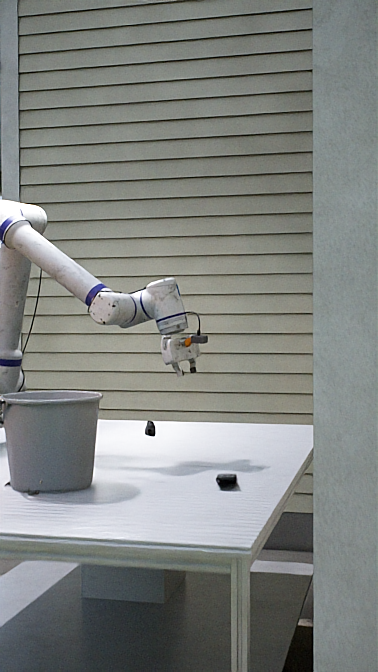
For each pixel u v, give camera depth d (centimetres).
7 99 493.1
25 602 307.7
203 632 277.6
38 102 489.6
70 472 219.3
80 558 176.7
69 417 217.3
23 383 309.3
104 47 479.9
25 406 215.9
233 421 467.1
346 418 145.5
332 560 146.7
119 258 481.0
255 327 462.5
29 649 264.1
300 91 454.0
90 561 176.2
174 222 472.4
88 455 223.5
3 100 493.7
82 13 482.3
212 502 207.0
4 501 209.3
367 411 144.6
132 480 235.3
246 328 463.6
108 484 229.9
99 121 480.7
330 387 146.0
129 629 280.6
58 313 489.7
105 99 479.6
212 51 464.1
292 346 457.9
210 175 465.9
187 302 471.7
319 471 146.8
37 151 491.1
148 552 172.2
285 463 261.4
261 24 457.4
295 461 264.7
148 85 474.1
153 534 176.9
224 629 280.2
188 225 470.3
